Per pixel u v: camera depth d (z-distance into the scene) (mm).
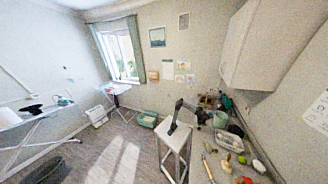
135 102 2927
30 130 1750
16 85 1769
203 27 1384
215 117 1091
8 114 1501
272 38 688
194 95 1891
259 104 934
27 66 1820
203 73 1638
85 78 2461
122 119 2728
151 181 1444
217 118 1062
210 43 1422
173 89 2065
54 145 2170
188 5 1366
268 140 813
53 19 2008
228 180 722
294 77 683
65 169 1667
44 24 1930
